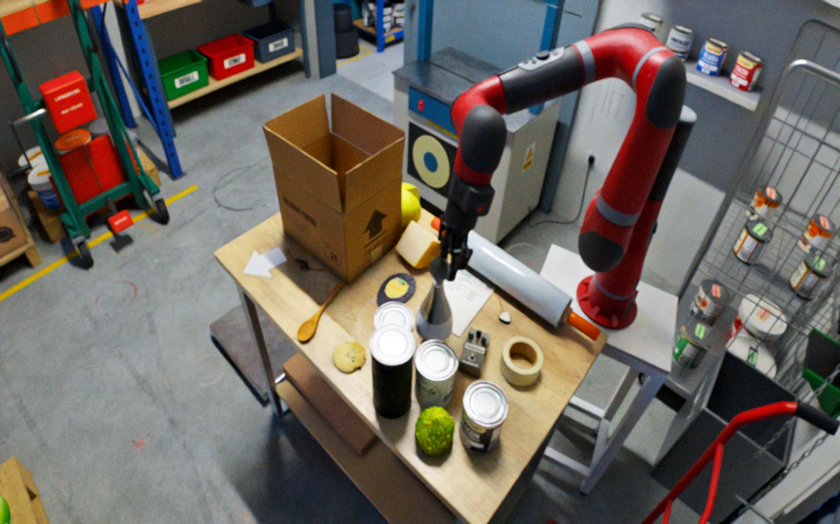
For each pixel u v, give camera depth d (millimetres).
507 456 1042
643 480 1893
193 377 2147
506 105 1002
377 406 1088
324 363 1192
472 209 922
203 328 2345
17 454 1804
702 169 2311
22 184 3120
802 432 1478
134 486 1776
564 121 2717
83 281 2515
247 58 3890
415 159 2877
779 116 1940
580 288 1494
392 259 1463
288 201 1403
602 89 2523
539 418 1110
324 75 4382
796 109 1875
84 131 2982
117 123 2594
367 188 1248
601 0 2308
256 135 3643
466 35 2943
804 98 1832
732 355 1737
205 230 2856
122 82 3450
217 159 3396
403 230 1559
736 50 1959
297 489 1826
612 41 953
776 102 1304
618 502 1829
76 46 3195
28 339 2217
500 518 1755
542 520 1779
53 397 2010
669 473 1814
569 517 1788
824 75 1176
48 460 1805
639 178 966
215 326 2258
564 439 2021
